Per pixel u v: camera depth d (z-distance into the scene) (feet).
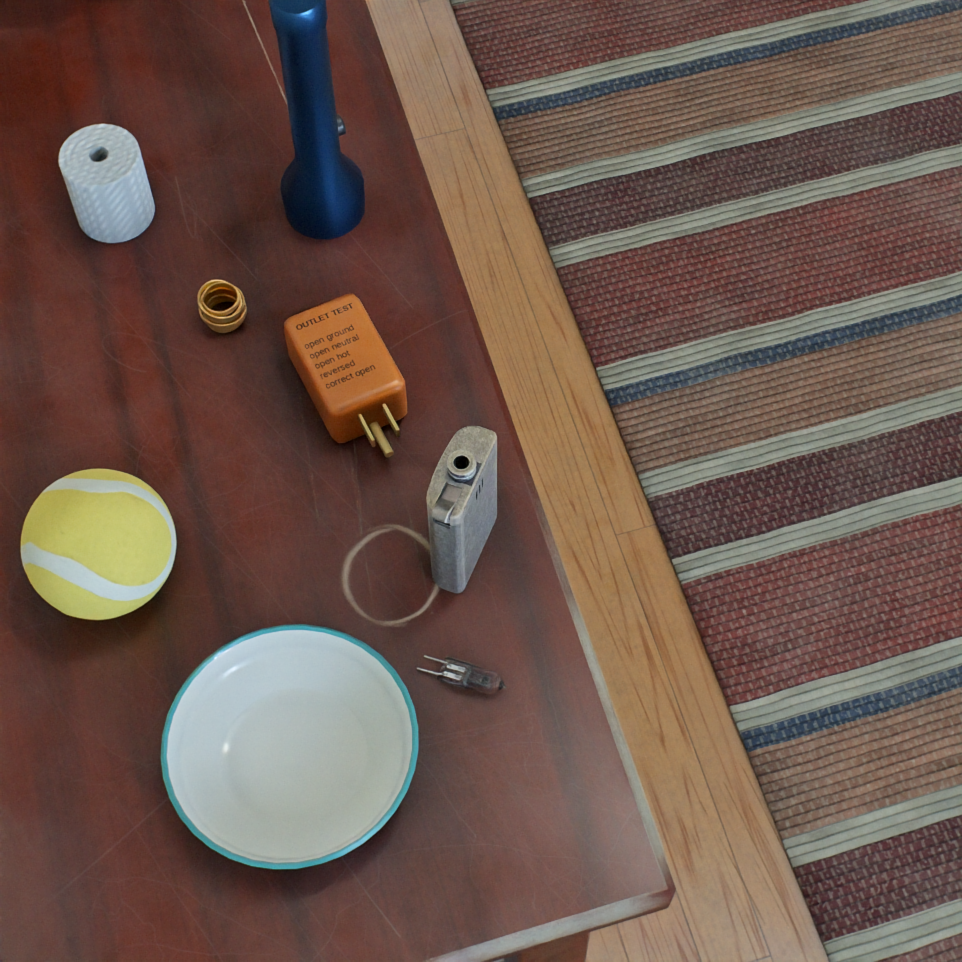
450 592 2.816
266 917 2.559
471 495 2.617
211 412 2.973
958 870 5.162
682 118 6.530
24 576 2.820
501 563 2.842
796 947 5.064
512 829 2.628
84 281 3.100
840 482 5.788
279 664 2.714
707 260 6.217
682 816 5.248
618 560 5.659
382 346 2.915
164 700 2.720
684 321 6.090
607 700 2.739
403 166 3.233
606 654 5.499
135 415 2.968
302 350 2.909
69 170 3.015
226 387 2.997
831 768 5.309
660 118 6.528
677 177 6.395
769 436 5.870
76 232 3.151
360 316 2.939
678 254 6.228
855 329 6.083
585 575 5.631
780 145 6.473
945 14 6.797
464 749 2.688
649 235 6.267
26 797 2.642
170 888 2.578
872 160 6.445
